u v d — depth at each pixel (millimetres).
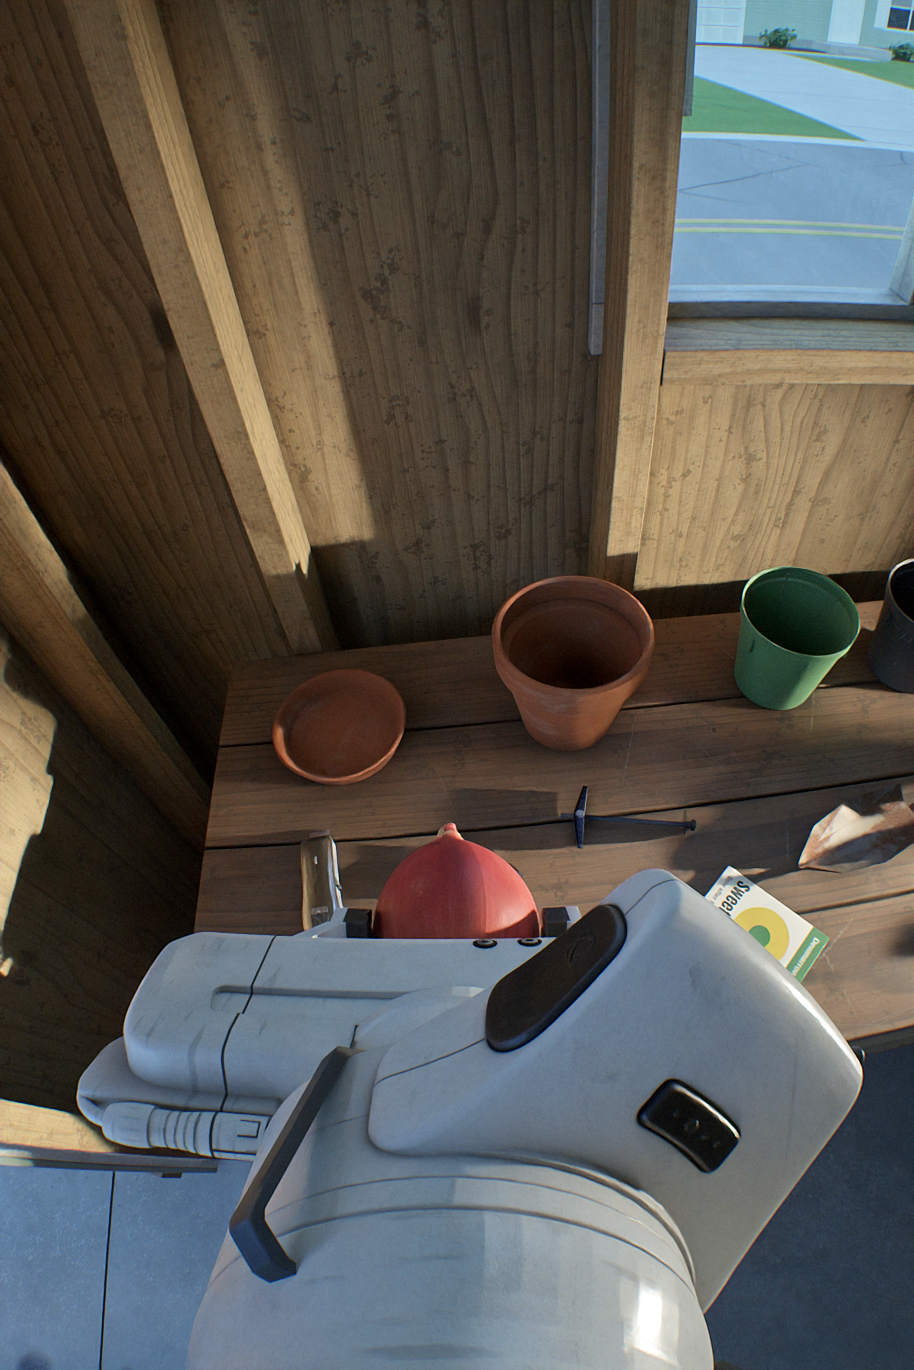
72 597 745
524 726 769
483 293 603
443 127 481
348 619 953
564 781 723
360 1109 111
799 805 674
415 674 828
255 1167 115
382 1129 100
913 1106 1141
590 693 616
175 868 1130
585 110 471
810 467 772
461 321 626
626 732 751
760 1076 106
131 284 566
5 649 735
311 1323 70
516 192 527
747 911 610
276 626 955
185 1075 162
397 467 760
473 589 920
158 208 444
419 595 924
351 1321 70
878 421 717
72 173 477
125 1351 987
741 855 649
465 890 263
